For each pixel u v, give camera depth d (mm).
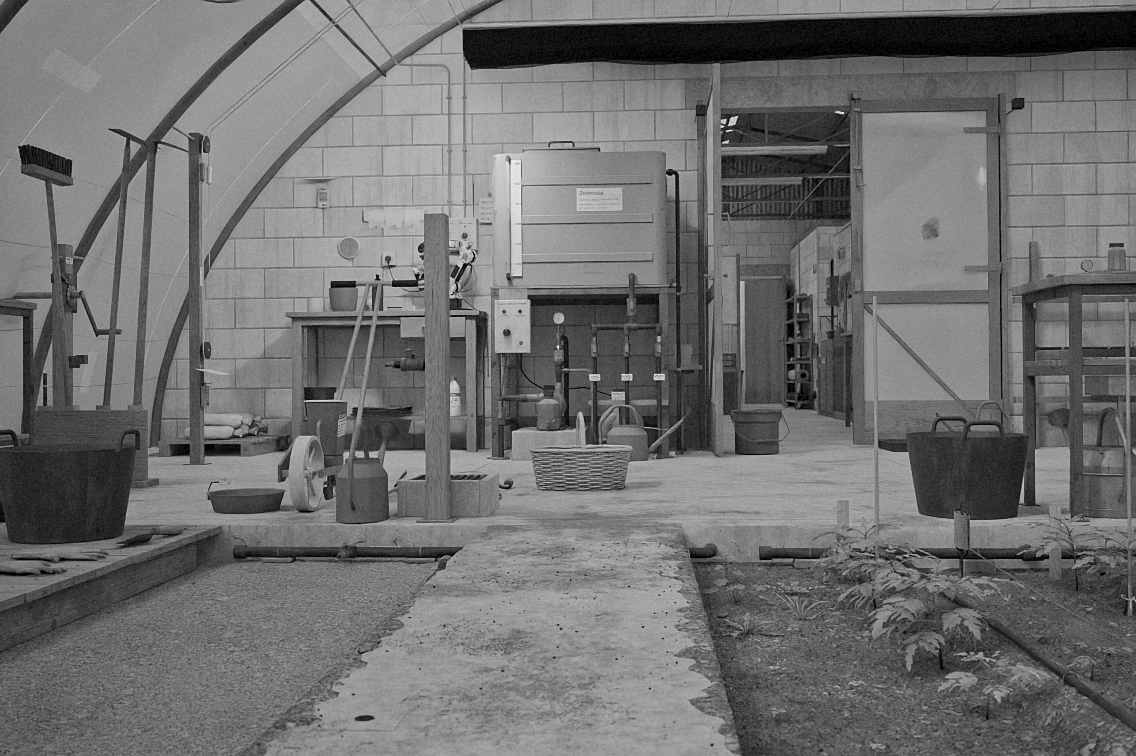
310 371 7411
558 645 1913
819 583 3062
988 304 7206
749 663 2240
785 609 2758
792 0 7333
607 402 6364
